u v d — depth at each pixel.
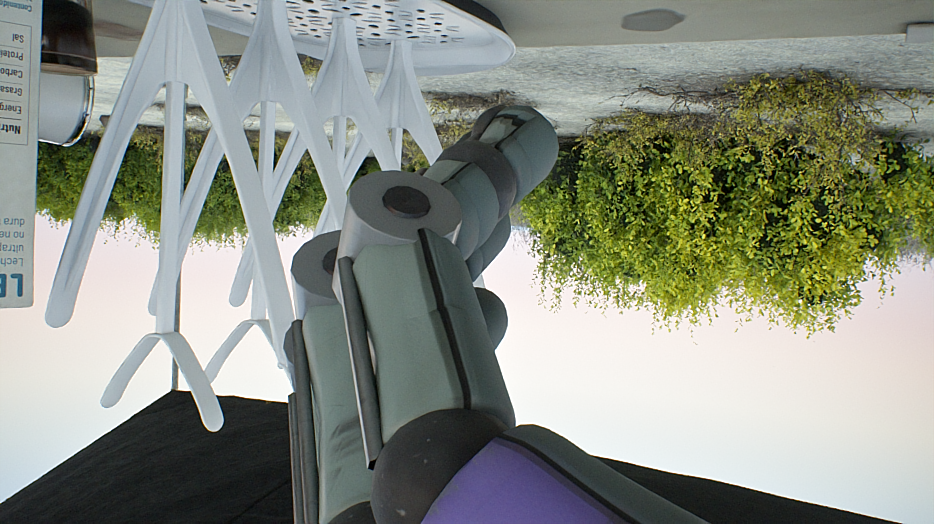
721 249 8.172
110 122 0.481
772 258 7.907
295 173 14.096
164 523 3.298
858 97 5.412
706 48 4.427
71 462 4.387
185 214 0.563
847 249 7.673
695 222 8.285
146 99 0.477
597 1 0.568
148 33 0.469
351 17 0.590
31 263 0.435
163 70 0.471
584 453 0.076
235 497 3.386
